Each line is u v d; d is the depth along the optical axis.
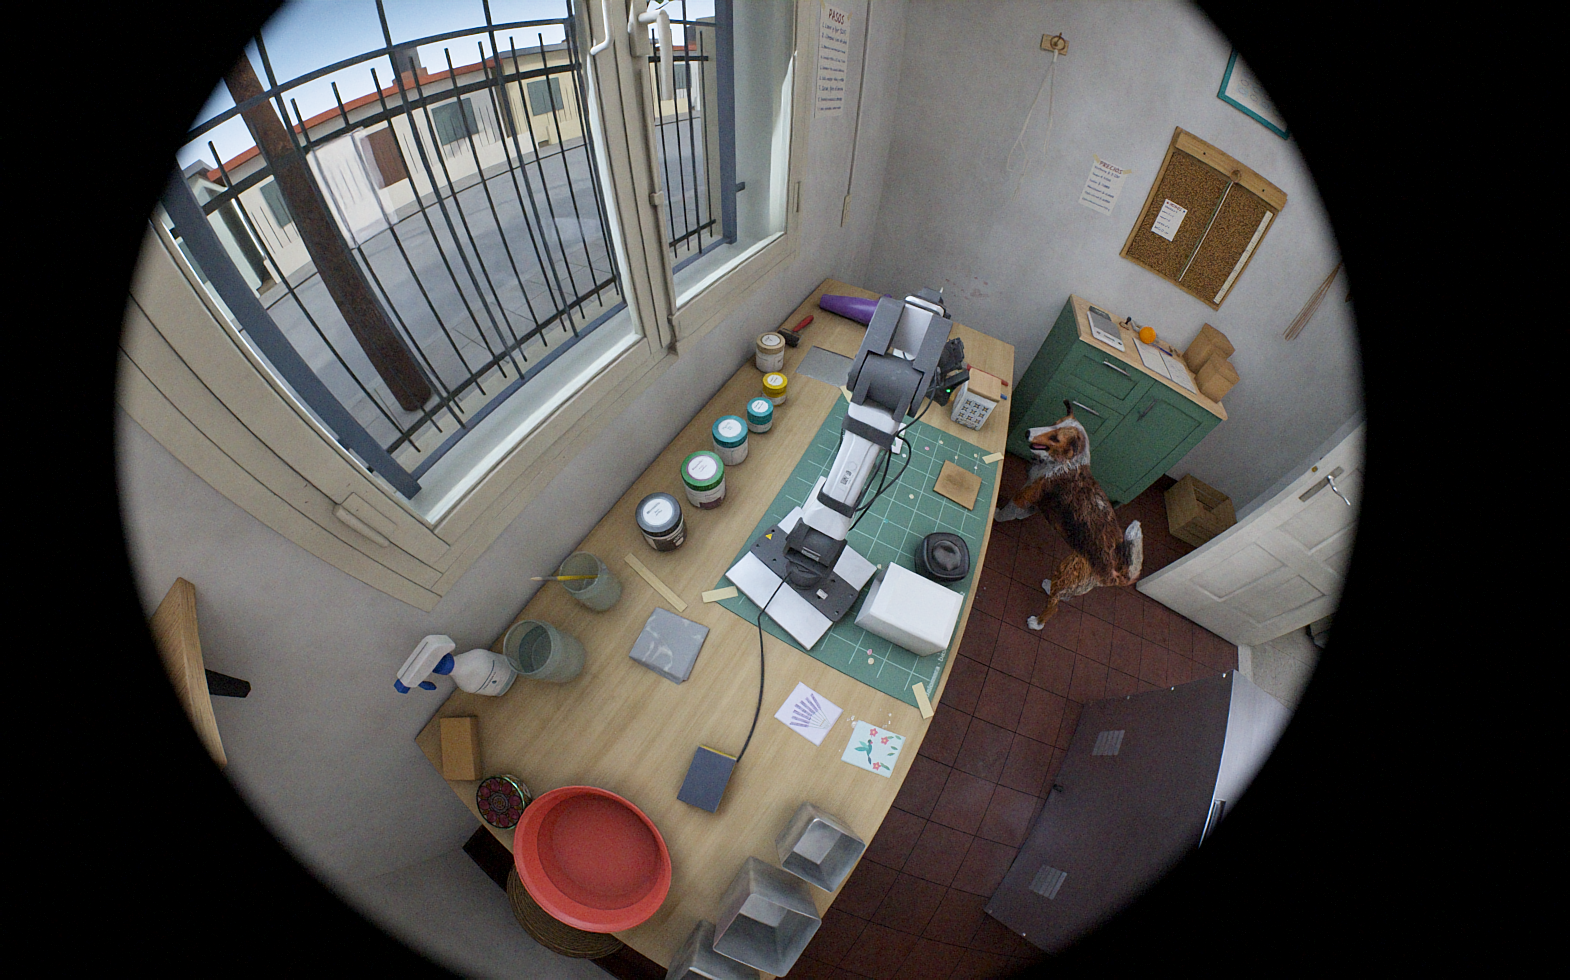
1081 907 0.306
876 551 0.672
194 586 0.133
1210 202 0.701
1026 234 1.318
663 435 0.839
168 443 0.109
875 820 0.379
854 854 0.301
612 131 0.372
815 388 0.952
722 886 0.321
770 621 0.597
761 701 0.514
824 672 0.540
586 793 0.375
